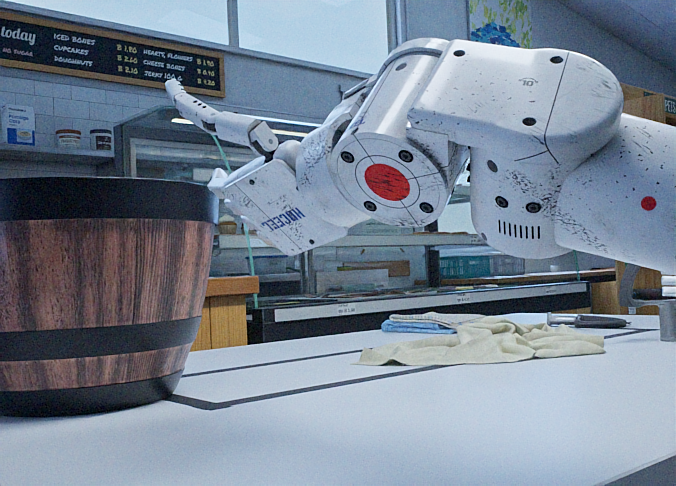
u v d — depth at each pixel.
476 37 6.422
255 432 0.582
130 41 4.270
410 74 0.447
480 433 0.544
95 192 0.648
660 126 0.391
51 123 3.961
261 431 0.585
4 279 0.646
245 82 4.823
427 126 0.397
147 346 0.701
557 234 0.420
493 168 0.403
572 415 0.593
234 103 4.759
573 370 0.834
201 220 0.740
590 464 0.449
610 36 8.073
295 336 1.687
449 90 0.403
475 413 0.618
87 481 0.461
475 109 0.389
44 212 0.637
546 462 0.458
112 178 0.655
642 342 1.078
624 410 0.603
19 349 0.659
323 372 0.910
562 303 2.430
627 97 4.041
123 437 0.586
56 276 0.647
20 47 3.863
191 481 0.451
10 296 0.648
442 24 6.181
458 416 0.609
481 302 2.140
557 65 0.403
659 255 0.384
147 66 4.343
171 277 0.708
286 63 5.049
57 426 0.643
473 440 0.524
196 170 1.907
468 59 0.418
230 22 4.851
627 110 3.849
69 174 4.014
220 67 4.671
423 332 1.381
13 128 3.646
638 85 8.458
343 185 0.464
